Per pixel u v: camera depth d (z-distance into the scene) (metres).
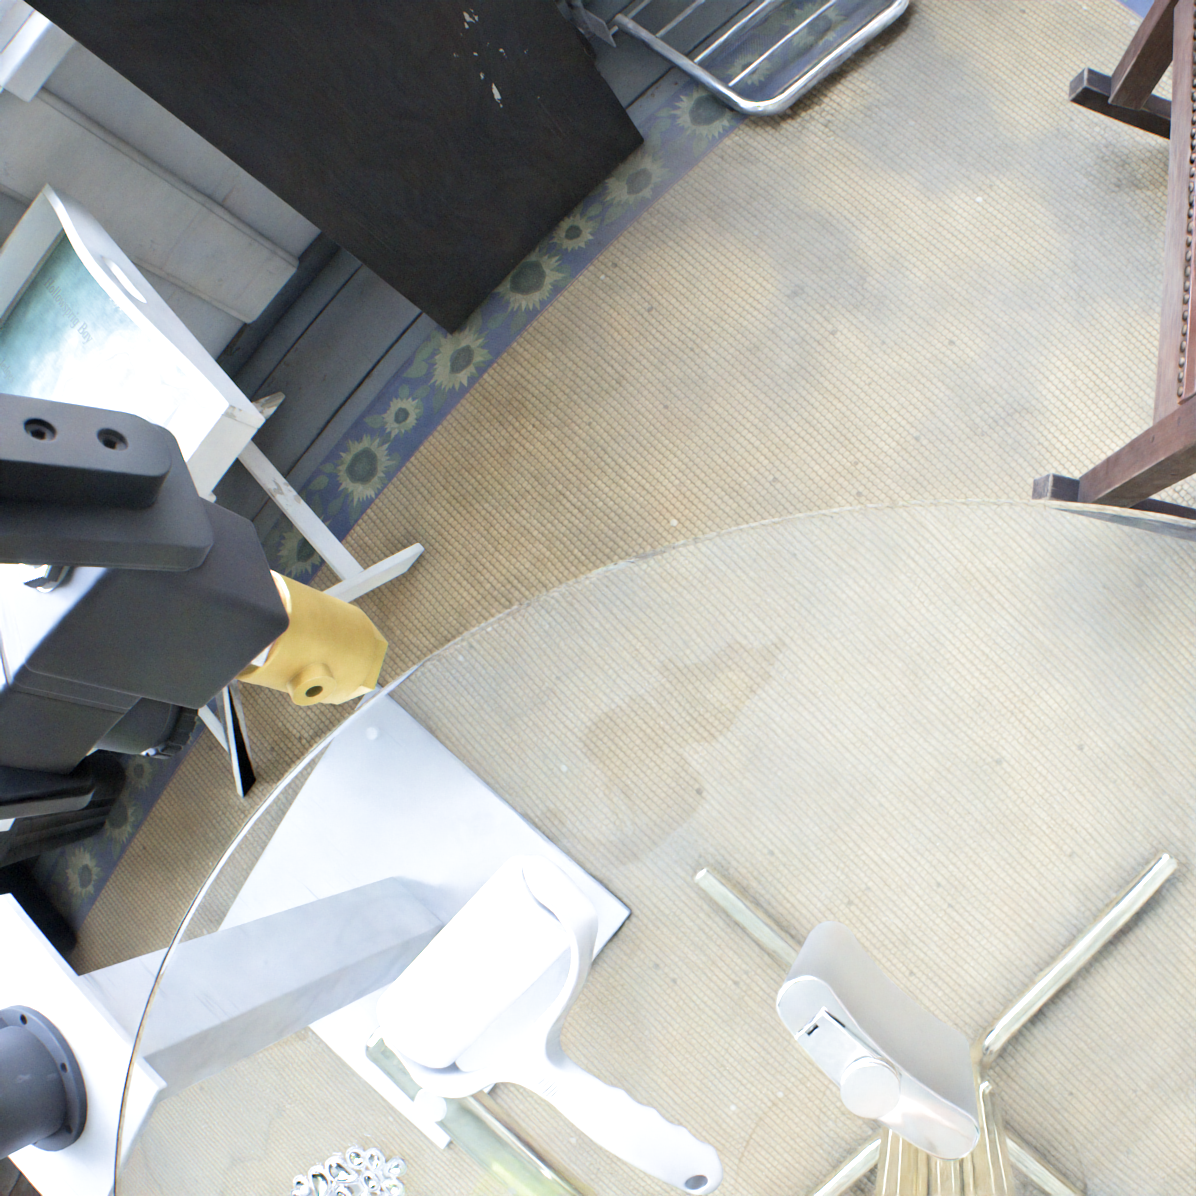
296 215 1.051
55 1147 0.591
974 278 1.086
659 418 1.135
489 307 1.138
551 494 1.155
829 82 1.072
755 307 1.112
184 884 1.257
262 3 0.626
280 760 1.222
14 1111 0.532
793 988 0.335
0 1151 0.521
